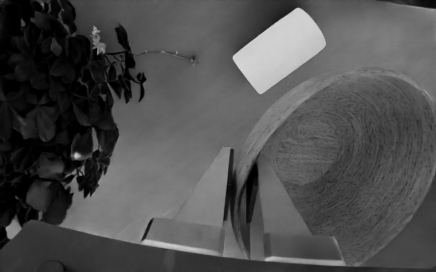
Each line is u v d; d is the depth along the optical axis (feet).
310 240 0.226
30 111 0.471
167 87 0.915
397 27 0.848
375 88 0.423
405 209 0.479
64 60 0.468
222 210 0.279
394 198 0.503
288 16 0.743
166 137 1.013
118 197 1.148
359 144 0.534
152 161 1.063
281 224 0.264
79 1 0.750
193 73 0.897
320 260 0.204
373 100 0.456
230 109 0.972
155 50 0.849
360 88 0.435
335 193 0.565
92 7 0.763
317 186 0.569
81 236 0.177
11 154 0.481
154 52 0.852
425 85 0.969
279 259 0.205
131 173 1.086
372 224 0.516
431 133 0.414
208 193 0.308
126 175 1.090
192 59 0.861
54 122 0.472
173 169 1.089
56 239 0.170
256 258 0.272
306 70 0.915
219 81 0.917
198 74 0.900
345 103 0.480
